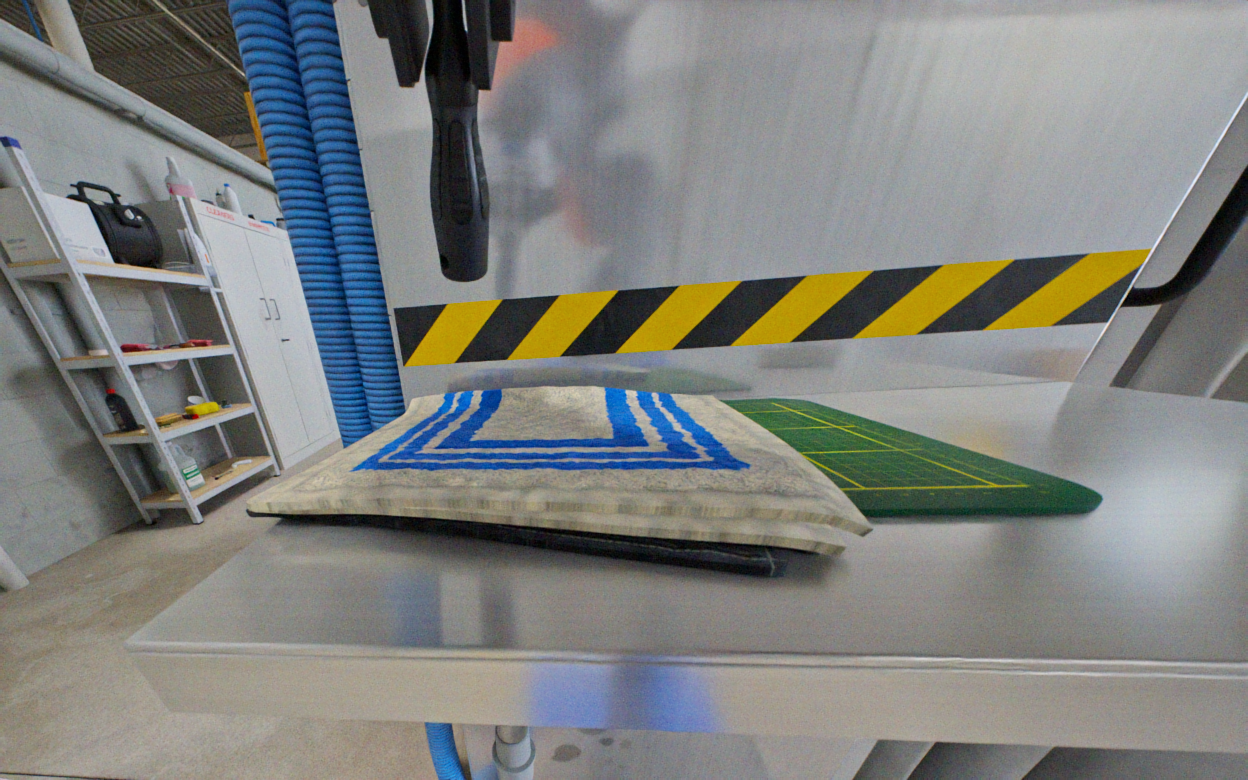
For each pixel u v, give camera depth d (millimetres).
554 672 103
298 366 3455
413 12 132
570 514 140
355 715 120
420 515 152
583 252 318
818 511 126
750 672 97
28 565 1960
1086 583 109
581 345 351
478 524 153
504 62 270
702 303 328
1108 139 264
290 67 320
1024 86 255
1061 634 94
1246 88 248
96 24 5997
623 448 185
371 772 975
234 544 2119
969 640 94
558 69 270
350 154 331
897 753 677
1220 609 98
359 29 268
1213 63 244
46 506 2035
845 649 94
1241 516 134
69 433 2140
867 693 97
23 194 1651
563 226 311
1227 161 317
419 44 140
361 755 1016
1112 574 112
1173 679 88
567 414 258
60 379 2104
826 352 338
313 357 3688
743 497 134
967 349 328
